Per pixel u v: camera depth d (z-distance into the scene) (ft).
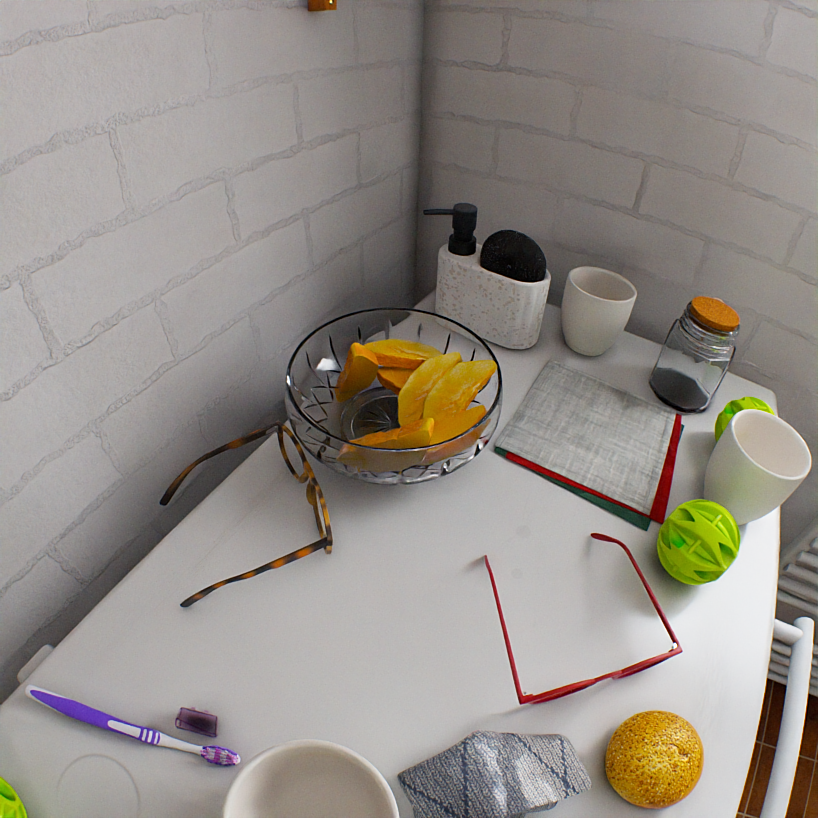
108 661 1.019
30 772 0.760
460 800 0.752
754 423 1.351
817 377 1.883
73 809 0.723
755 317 1.932
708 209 1.792
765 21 1.195
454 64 1.989
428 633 1.145
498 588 1.239
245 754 0.898
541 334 2.108
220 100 1.268
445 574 1.271
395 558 1.305
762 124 1.451
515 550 1.326
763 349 1.989
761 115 1.432
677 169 1.769
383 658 1.094
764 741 2.844
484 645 1.121
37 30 0.712
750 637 1.082
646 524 1.378
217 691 1.003
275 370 2.077
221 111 1.292
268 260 1.772
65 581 1.381
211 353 1.696
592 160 1.955
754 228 1.716
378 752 0.924
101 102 0.954
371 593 1.224
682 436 1.661
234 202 1.507
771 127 1.436
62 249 1.043
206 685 1.011
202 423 1.784
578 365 1.953
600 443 1.614
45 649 1.079
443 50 1.967
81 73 0.867
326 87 1.623
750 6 1.191
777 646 2.599
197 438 1.787
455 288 1.986
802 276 1.694
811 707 2.967
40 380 1.116
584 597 1.213
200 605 1.167
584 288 2.023
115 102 0.988
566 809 0.816
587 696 1.012
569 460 1.557
